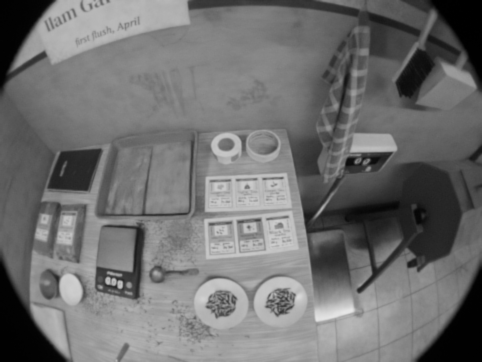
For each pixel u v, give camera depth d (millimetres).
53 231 472
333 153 545
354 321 1028
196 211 528
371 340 941
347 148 553
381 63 440
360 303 1083
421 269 1095
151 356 348
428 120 611
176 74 468
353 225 1344
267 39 407
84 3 259
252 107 578
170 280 445
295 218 516
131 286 412
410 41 365
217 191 551
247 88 522
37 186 545
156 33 370
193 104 554
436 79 369
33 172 527
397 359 817
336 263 1136
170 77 473
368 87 513
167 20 346
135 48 390
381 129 664
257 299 414
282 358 353
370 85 506
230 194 547
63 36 304
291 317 393
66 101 467
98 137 615
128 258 438
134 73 446
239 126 638
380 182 1020
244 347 370
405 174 968
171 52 416
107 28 328
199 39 398
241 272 456
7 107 371
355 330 996
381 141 604
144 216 484
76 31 307
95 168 588
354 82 388
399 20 323
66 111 497
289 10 347
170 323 395
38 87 394
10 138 404
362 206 1299
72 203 534
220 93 530
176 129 629
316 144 728
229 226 507
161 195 542
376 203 1285
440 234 580
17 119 429
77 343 331
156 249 480
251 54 439
